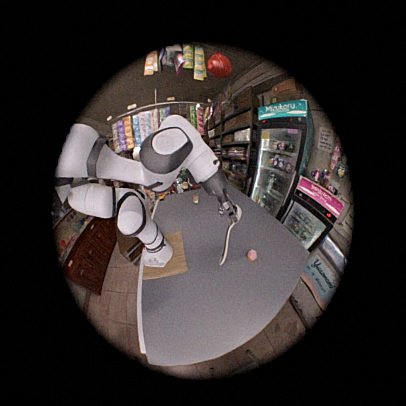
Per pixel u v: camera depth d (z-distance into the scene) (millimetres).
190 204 916
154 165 104
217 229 615
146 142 87
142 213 205
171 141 106
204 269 390
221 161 2071
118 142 598
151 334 108
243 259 412
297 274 229
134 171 161
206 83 659
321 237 222
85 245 417
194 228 633
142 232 213
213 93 963
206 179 200
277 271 301
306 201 369
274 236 497
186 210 828
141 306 200
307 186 338
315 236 326
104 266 691
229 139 1499
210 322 186
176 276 357
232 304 239
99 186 131
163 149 101
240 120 986
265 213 730
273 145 597
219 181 196
